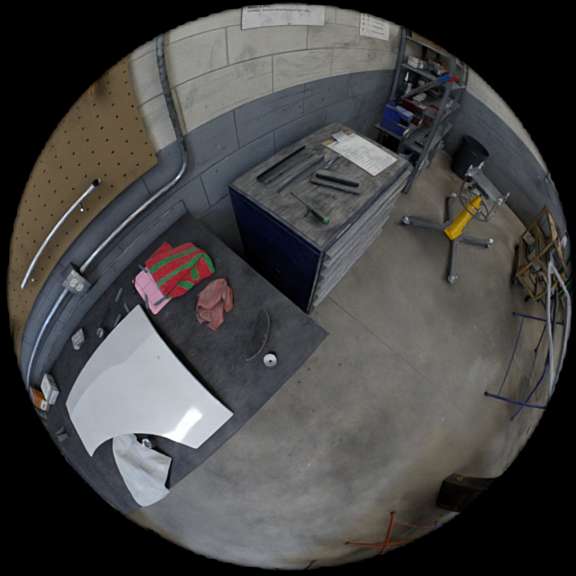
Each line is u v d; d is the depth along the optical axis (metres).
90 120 0.330
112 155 0.489
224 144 0.848
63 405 0.583
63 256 0.545
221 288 0.780
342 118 1.313
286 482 1.259
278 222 0.886
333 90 1.035
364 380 1.543
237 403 0.670
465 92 1.571
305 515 1.136
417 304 1.756
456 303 1.761
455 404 1.438
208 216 1.081
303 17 0.455
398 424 1.412
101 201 0.559
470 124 1.960
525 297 1.791
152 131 0.566
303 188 0.934
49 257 0.468
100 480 0.459
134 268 0.835
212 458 1.309
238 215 1.099
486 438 1.267
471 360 1.570
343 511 1.142
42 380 0.569
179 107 0.572
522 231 2.177
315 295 1.264
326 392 1.514
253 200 0.909
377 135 1.902
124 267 0.826
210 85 0.583
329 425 1.426
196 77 0.517
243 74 0.629
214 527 1.034
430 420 1.407
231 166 0.971
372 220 1.029
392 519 0.988
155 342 0.676
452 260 1.804
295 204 0.900
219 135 0.795
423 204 2.164
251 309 0.784
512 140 1.496
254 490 1.224
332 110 1.178
